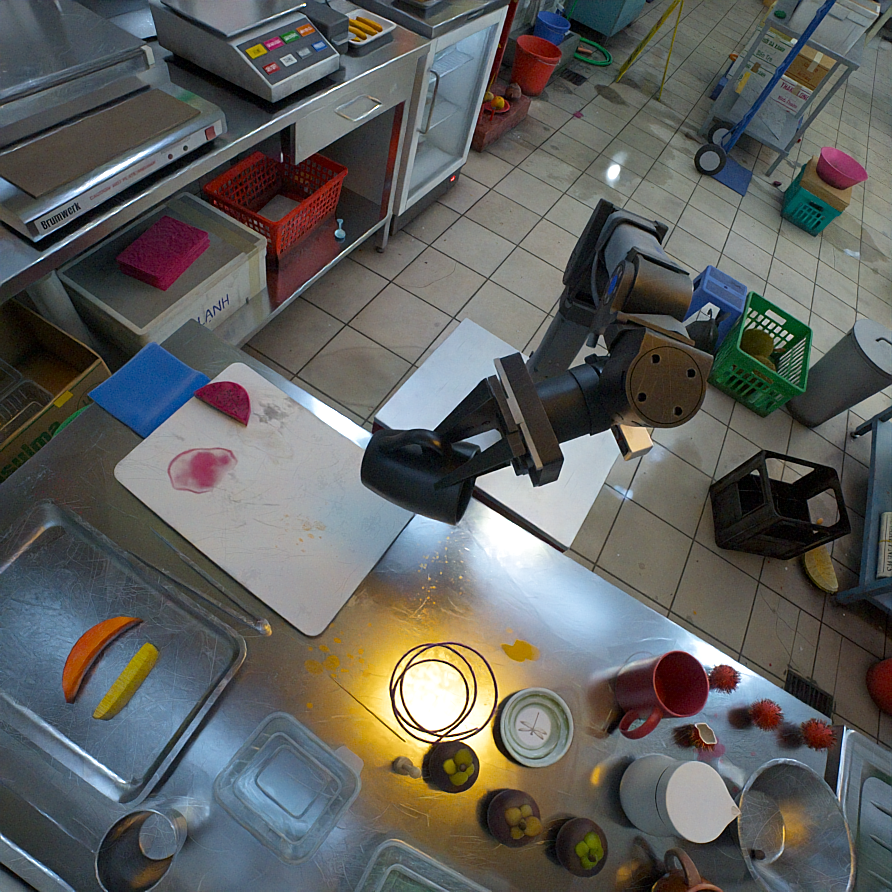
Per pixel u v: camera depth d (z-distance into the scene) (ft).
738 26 16.680
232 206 5.262
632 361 1.172
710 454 6.802
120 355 4.870
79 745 1.728
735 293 7.223
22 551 1.977
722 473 6.699
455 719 2.082
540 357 2.610
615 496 6.158
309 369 6.047
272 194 6.346
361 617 2.195
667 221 9.238
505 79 10.589
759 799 2.158
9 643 1.820
